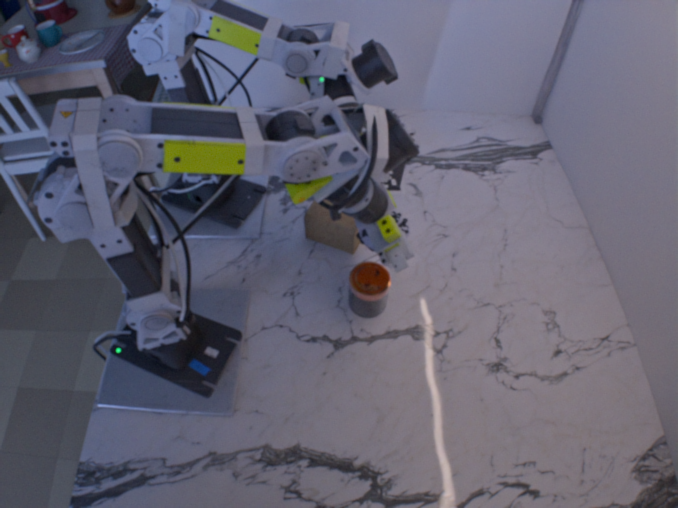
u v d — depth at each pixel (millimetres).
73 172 374
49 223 395
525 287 807
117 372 679
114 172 368
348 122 499
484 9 918
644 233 713
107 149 347
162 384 670
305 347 728
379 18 948
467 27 958
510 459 614
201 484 587
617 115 782
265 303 779
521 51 1001
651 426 635
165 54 617
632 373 695
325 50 603
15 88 1189
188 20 568
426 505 576
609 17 771
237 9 606
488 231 892
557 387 684
